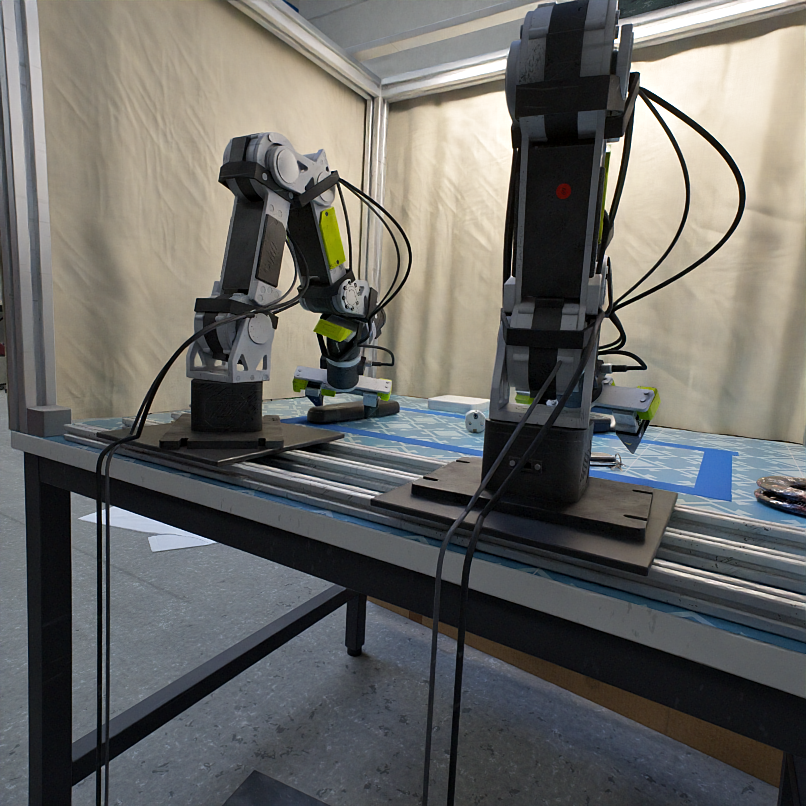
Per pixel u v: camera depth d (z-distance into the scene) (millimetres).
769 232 983
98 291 844
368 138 1334
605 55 346
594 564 365
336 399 1248
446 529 425
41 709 786
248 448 590
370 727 1231
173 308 956
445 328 1338
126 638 1527
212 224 999
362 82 1245
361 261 1375
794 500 554
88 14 793
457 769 1129
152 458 611
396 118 1350
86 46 795
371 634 1598
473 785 1093
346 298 781
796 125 955
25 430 730
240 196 671
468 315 1294
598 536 380
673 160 1043
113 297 858
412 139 1327
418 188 1329
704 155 1025
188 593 1787
